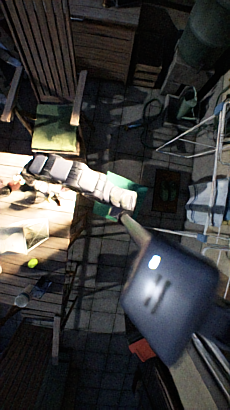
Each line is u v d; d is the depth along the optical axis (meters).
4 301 0.656
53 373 1.148
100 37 0.897
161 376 1.082
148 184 1.379
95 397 1.462
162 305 0.084
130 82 1.333
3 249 0.374
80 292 1.400
